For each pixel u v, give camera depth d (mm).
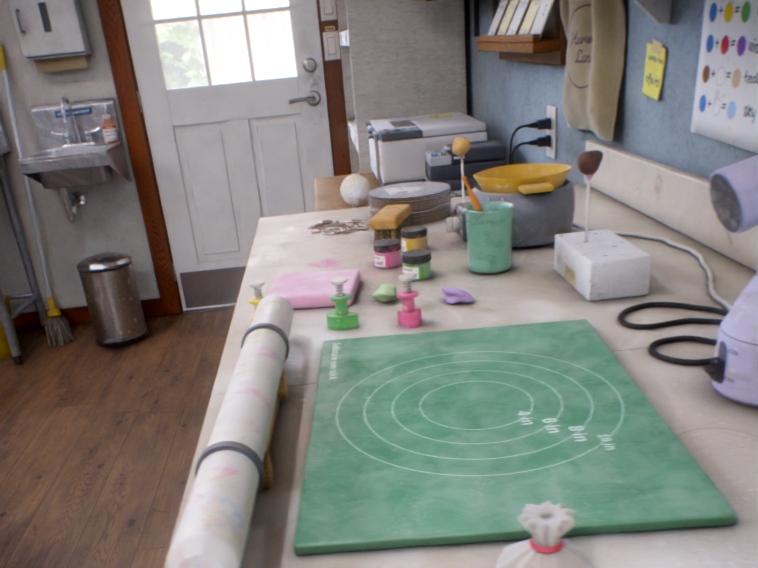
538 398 695
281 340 784
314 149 3703
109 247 3848
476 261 1083
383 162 2302
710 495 534
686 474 561
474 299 995
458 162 2122
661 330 841
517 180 1147
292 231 1454
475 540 523
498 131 2397
